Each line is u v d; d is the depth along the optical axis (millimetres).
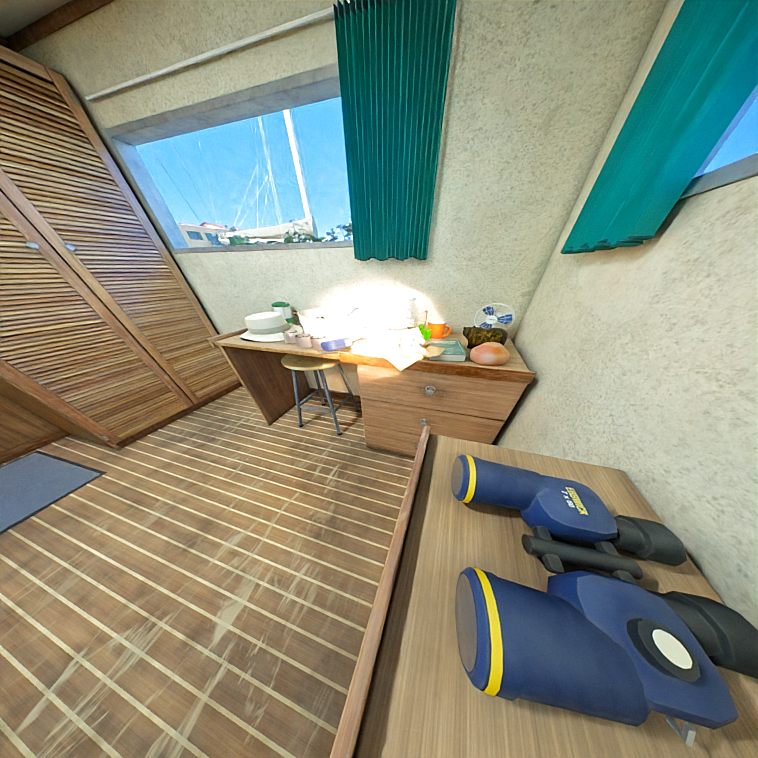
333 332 872
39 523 863
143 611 638
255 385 1214
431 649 161
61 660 559
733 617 150
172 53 715
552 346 605
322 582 695
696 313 260
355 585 688
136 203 1059
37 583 697
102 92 824
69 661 558
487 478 232
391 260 940
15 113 757
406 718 136
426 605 182
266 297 1261
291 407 1561
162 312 1247
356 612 634
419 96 603
